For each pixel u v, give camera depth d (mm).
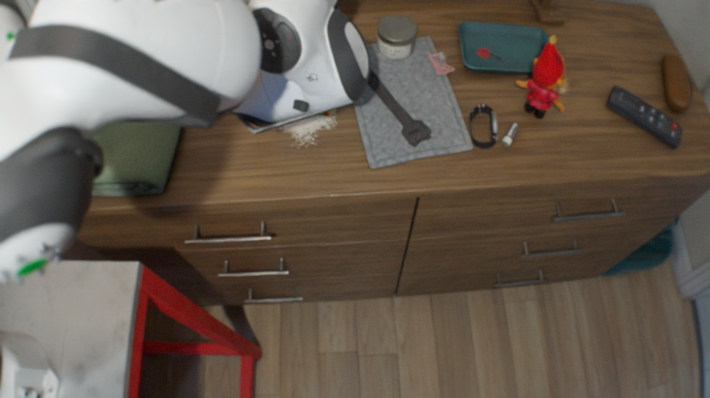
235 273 985
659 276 1499
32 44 213
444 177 733
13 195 201
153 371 1401
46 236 225
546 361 1389
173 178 744
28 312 599
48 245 231
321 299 1344
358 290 1274
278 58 456
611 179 727
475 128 776
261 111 555
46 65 223
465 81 825
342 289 1255
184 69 277
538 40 870
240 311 1495
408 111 790
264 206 764
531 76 831
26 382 499
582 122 780
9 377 467
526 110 785
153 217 780
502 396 1345
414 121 777
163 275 1079
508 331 1443
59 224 231
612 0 967
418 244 969
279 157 757
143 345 1309
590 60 853
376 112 790
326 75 498
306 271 1093
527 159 746
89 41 216
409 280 1214
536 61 696
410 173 738
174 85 269
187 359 1421
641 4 967
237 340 1149
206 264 1016
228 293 1242
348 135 774
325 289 1246
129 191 719
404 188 725
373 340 1444
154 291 683
